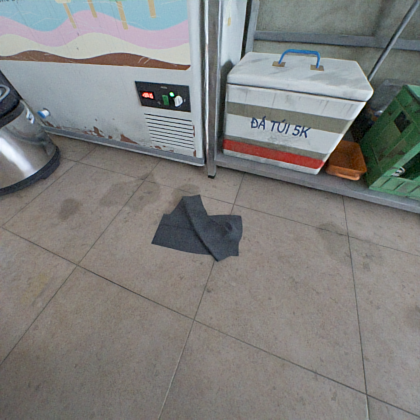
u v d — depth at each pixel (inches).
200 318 18.97
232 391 15.37
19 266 22.96
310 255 22.88
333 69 19.91
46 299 20.41
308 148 22.81
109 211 28.24
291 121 21.05
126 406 14.92
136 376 16.14
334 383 15.41
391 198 22.67
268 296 20.09
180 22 16.19
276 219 26.44
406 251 22.72
